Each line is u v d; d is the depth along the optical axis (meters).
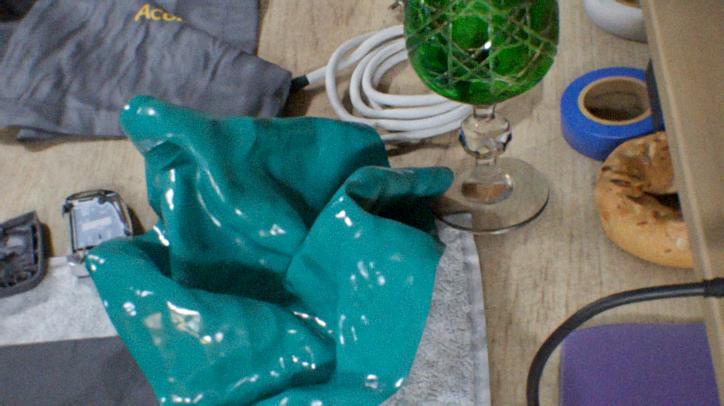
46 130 0.719
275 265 0.594
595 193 0.585
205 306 0.525
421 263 0.508
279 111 0.690
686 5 0.386
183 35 0.761
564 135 0.645
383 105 0.687
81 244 0.630
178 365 0.532
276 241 0.580
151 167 0.609
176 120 0.569
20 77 0.747
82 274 0.613
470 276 0.577
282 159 0.604
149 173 0.612
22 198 0.685
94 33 0.782
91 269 0.537
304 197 0.617
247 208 0.573
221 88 0.716
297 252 0.555
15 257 0.636
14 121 0.720
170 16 0.776
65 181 0.690
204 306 0.525
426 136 0.662
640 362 0.514
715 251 0.304
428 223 0.602
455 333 0.551
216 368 0.533
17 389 0.567
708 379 0.504
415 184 0.581
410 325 0.504
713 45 0.368
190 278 0.555
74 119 0.724
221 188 0.565
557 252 0.585
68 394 0.560
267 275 0.593
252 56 0.729
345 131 0.622
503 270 0.582
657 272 0.565
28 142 0.722
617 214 0.568
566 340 0.537
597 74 0.657
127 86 0.742
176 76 0.741
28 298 0.615
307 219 0.610
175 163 0.584
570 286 0.567
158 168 0.606
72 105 0.733
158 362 0.532
